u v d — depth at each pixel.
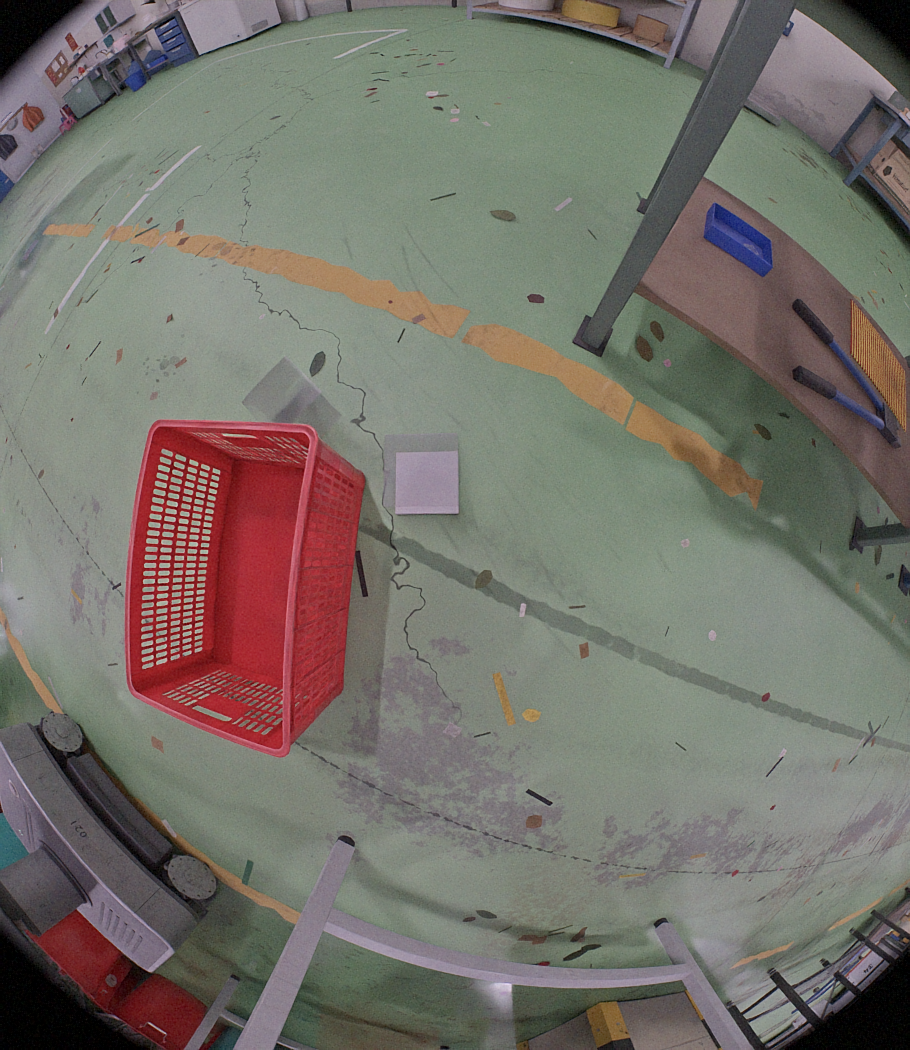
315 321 0.641
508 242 0.667
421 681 0.557
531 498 0.596
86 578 0.570
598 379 0.624
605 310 0.525
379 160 0.715
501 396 0.619
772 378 0.444
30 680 0.521
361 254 0.663
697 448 0.609
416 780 0.532
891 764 0.478
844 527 0.589
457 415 0.614
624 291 0.465
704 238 0.480
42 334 0.674
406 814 0.522
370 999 0.400
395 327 0.637
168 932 0.223
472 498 0.596
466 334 0.634
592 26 0.846
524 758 0.539
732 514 0.593
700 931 0.435
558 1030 0.330
